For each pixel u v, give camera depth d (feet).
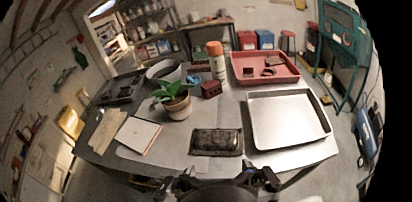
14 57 2.207
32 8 1.554
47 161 3.724
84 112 8.476
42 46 4.404
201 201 0.250
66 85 6.900
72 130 6.319
